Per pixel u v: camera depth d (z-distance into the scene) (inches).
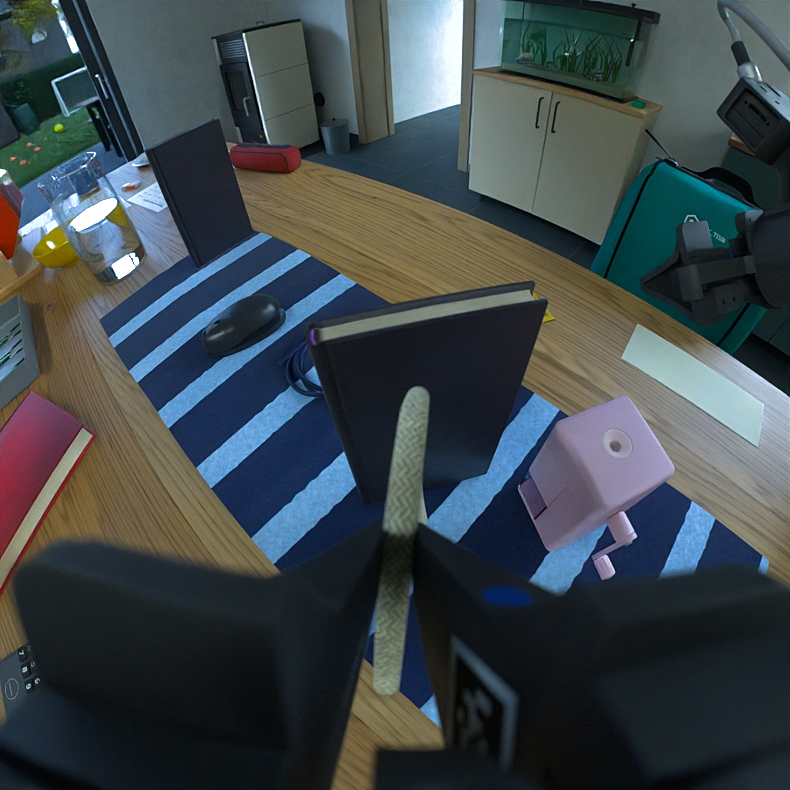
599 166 54.15
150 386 16.14
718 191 16.22
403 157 96.72
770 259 5.64
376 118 100.95
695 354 15.80
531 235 71.58
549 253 20.39
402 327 6.39
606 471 8.26
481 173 72.32
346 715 2.25
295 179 27.69
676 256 7.54
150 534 12.25
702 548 10.65
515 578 2.42
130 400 15.89
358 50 81.00
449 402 8.61
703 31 35.59
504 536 11.79
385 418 8.52
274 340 17.23
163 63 77.30
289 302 18.66
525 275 19.26
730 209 15.34
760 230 5.80
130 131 83.95
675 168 17.65
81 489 13.28
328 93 99.01
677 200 16.99
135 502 12.98
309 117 99.26
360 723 8.76
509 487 12.75
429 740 8.39
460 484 12.94
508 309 6.58
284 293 19.07
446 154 97.24
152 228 25.60
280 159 27.20
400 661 3.82
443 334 6.73
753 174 34.83
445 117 120.08
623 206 19.49
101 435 14.83
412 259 20.32
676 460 12.83
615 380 15.18
